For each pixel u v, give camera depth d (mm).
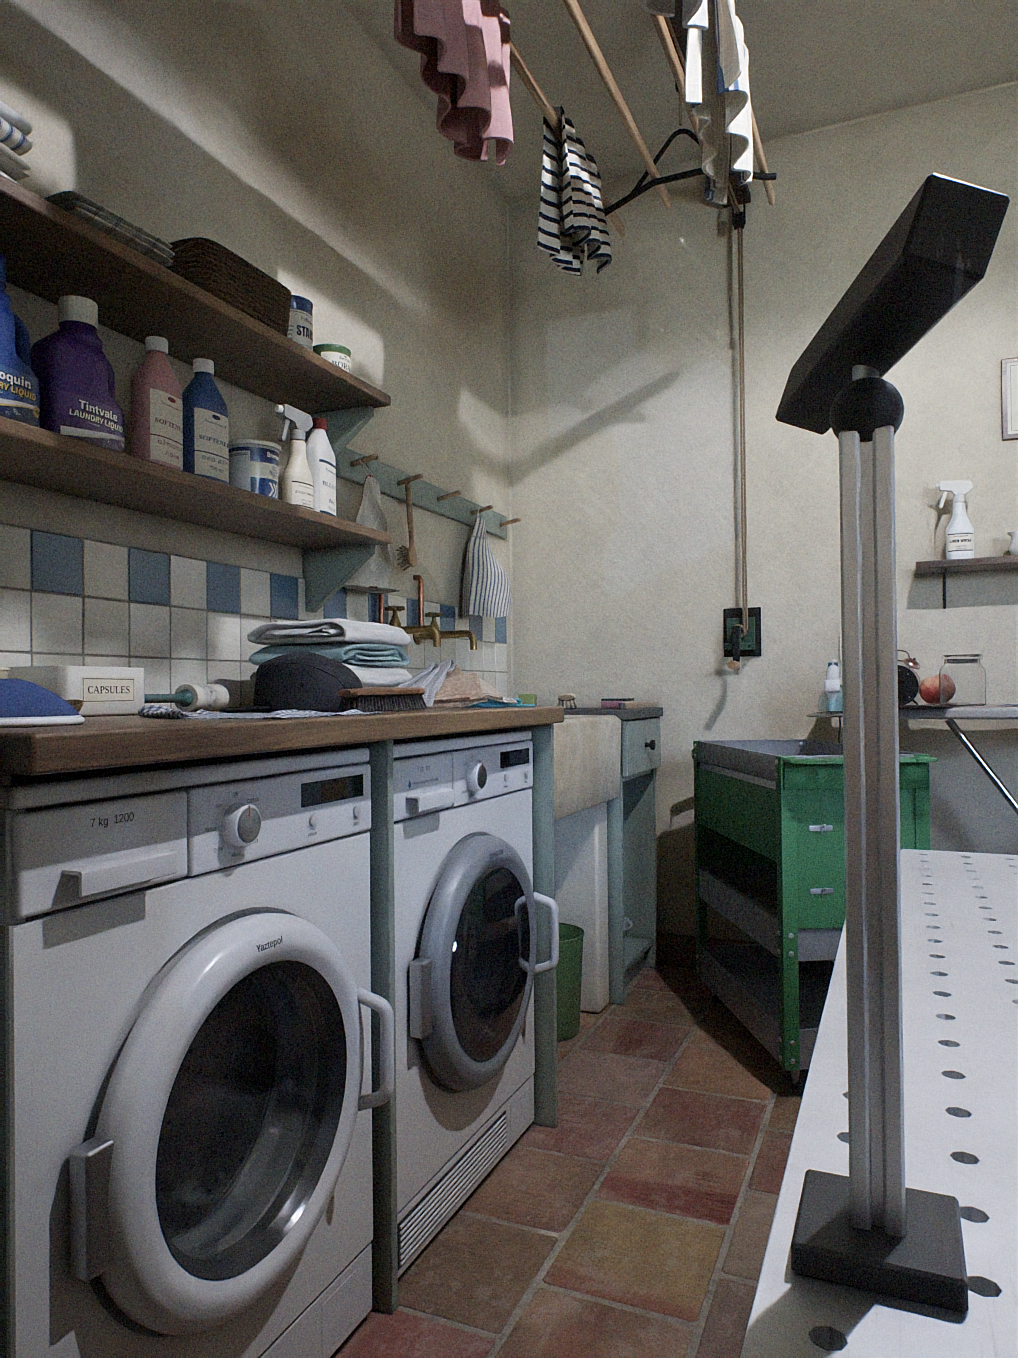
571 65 2597
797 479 2924
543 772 1952
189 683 1810
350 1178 1298
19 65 1489
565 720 2268
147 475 1425
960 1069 526
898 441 2805
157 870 932
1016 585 2675
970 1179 408
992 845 2695
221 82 1935
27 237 1316
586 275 3214
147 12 1746
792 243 2934
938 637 2757
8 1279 811
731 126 1609
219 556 1909
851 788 354
